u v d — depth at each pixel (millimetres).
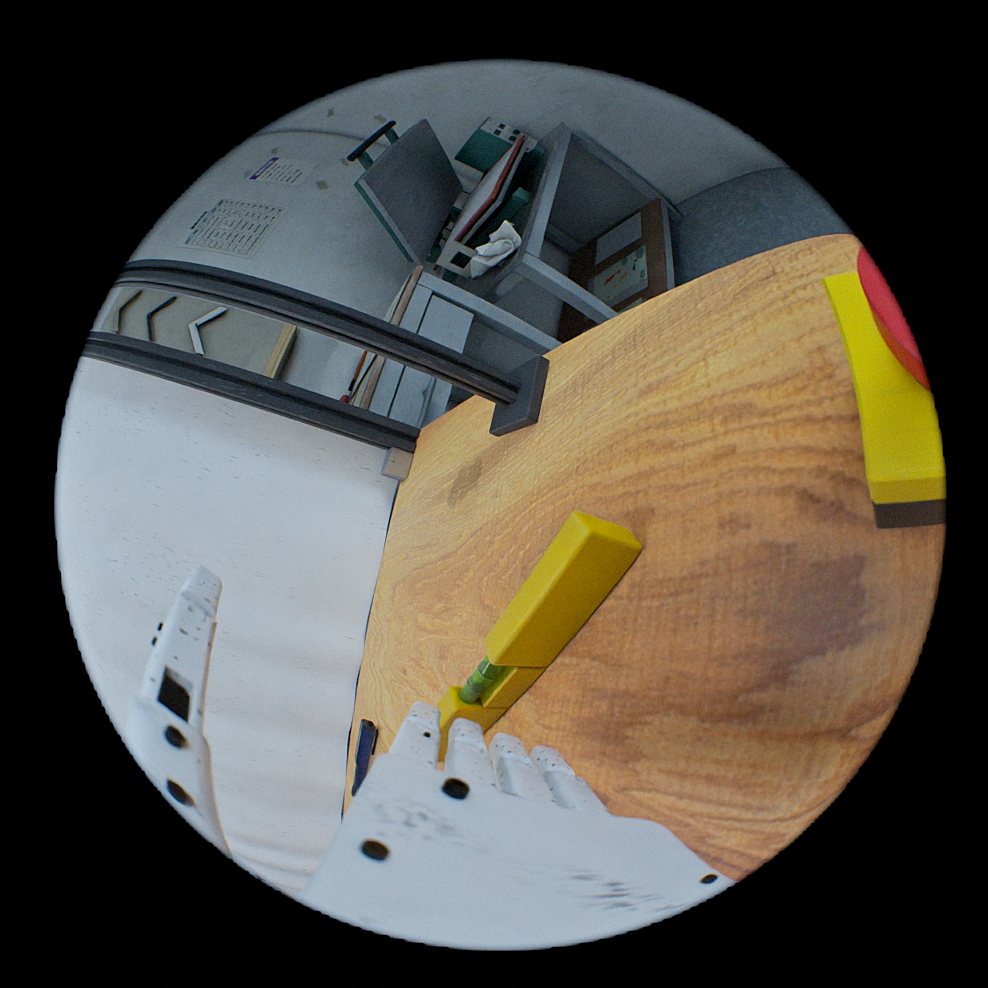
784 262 129
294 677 508
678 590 157
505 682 209
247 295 201
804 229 676
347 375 1137
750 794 91
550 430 280
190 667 57
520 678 210
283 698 487
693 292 186
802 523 114
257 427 500
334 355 1114
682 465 173
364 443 584
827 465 108
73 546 286
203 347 870
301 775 478
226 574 466
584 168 1213
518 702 226
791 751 86
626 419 215
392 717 395
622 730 156
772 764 90
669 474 179
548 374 304
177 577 422
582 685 187
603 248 1404
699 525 157
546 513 258
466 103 895
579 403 258
